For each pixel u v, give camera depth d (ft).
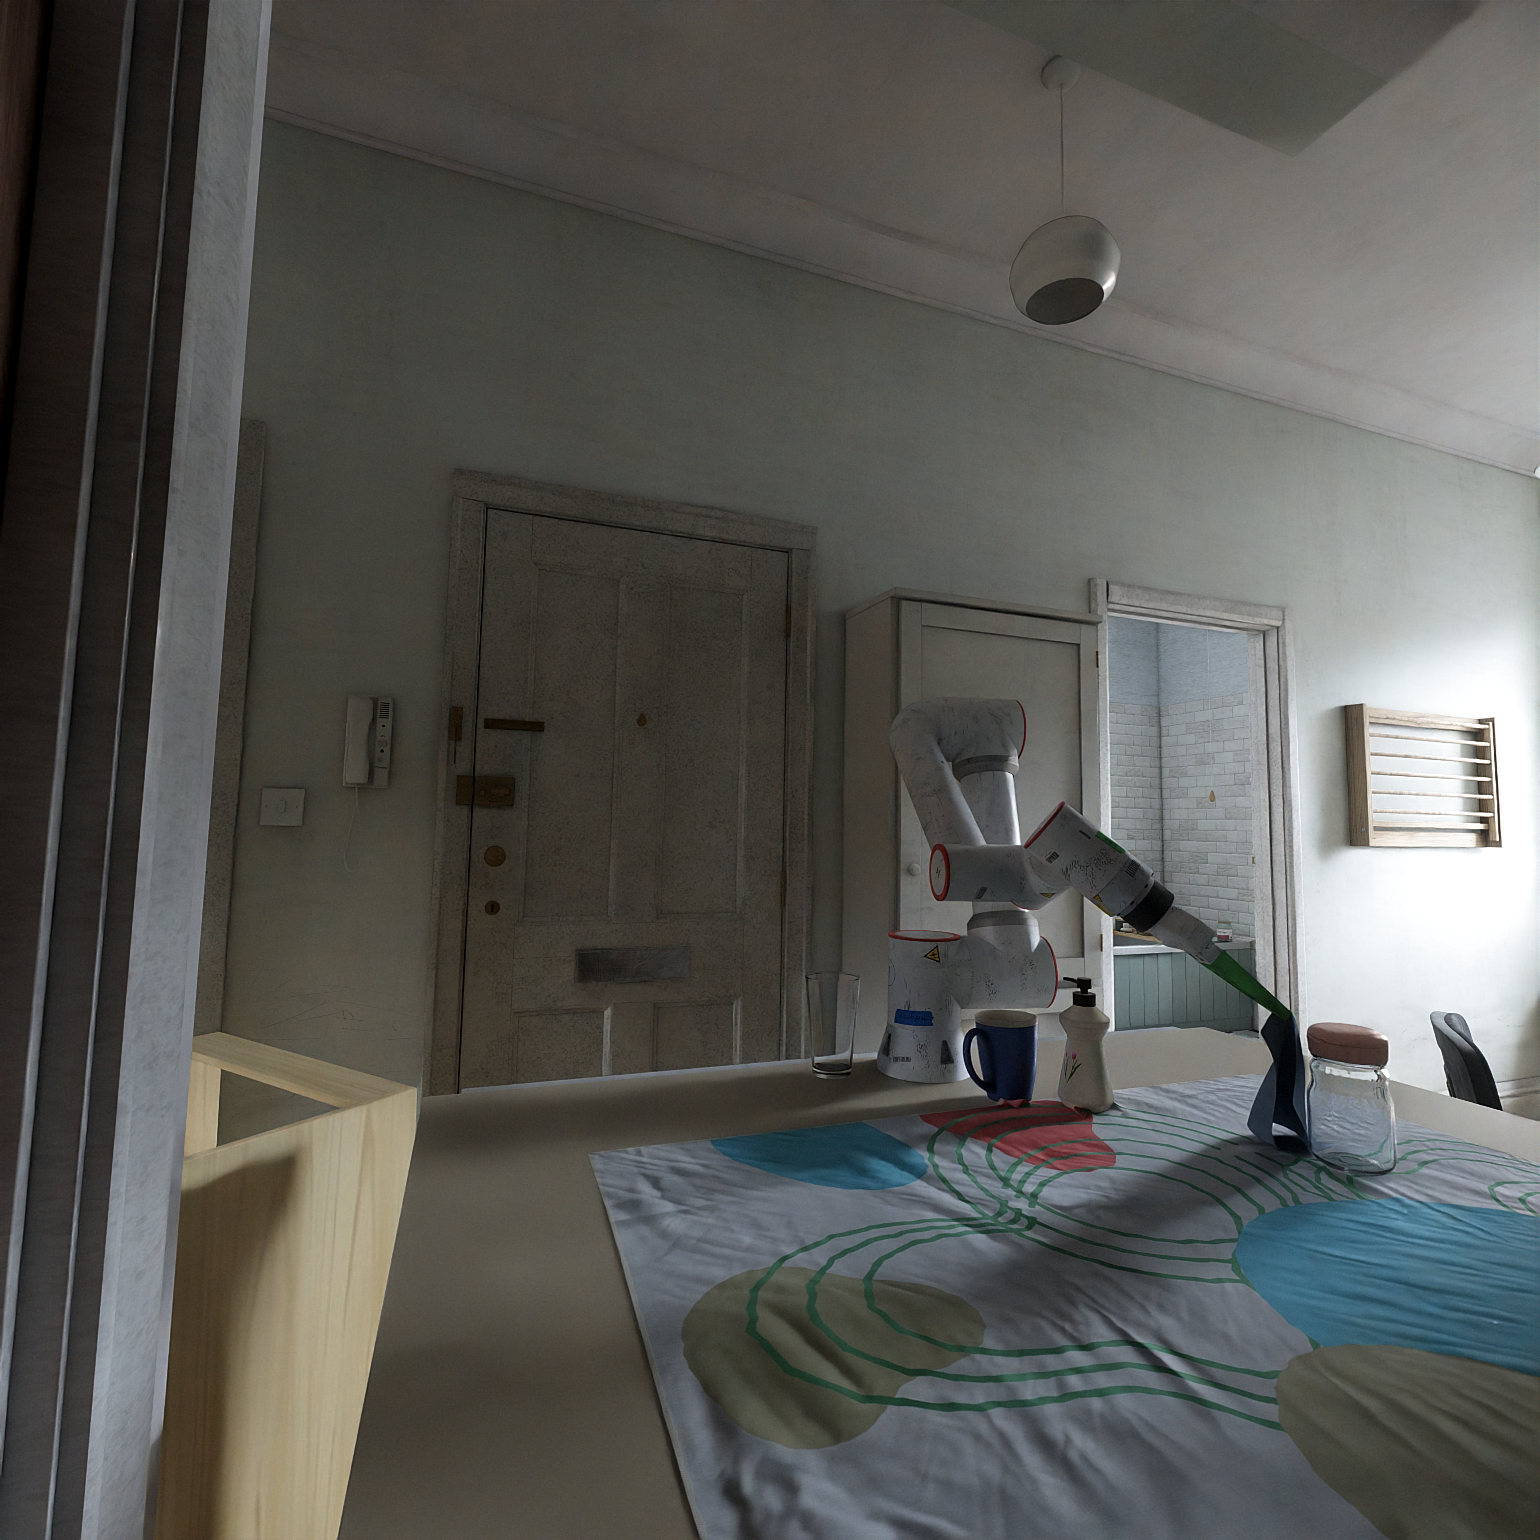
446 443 6.741
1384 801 10.636
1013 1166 3.041
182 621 1.552
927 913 6.966
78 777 1.383
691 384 7.563
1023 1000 4.215
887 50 6.164
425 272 6.780
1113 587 9.139
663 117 6.783
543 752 6.881
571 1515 1.477
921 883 6.966
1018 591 8.747
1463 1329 2.081
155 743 1.451
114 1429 1.425
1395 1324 2.097
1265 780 10.141
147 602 1.453
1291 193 7.466
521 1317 2.064
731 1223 2.566
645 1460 1.608
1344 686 10.517
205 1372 3.228
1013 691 7.458
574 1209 2.646
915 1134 3.342
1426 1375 1.900
